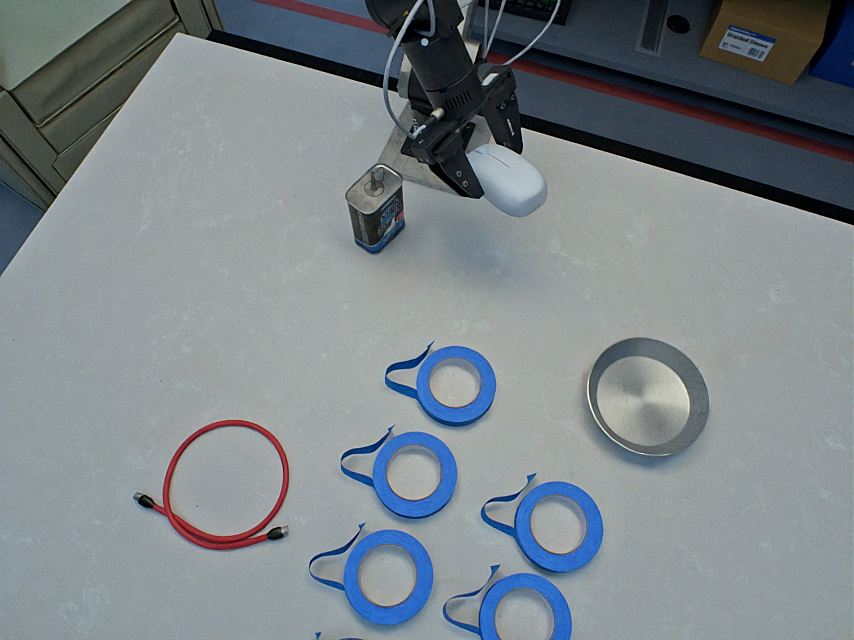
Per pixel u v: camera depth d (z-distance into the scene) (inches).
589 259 34.46
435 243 34.81
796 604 27.37
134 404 30.94
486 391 30.49
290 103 38.87
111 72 66.15
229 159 37.09
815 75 70.63
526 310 33.18
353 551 27.45
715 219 35.60
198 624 26.93
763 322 32.98
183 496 29.15
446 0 23.08
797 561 28.11
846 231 35.35
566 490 28.58
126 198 35.93
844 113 68.72
